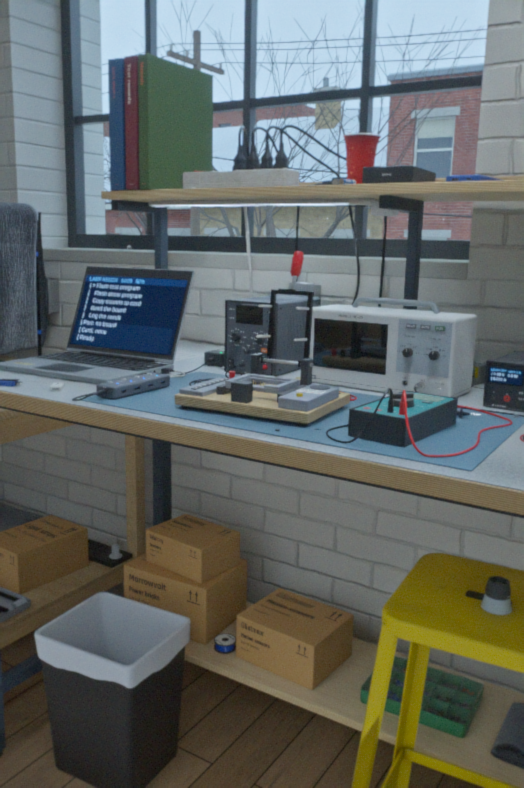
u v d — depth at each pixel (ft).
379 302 4.784
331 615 5.671
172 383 4.732
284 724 5.915
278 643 5.429
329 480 6.222
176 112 5.705
